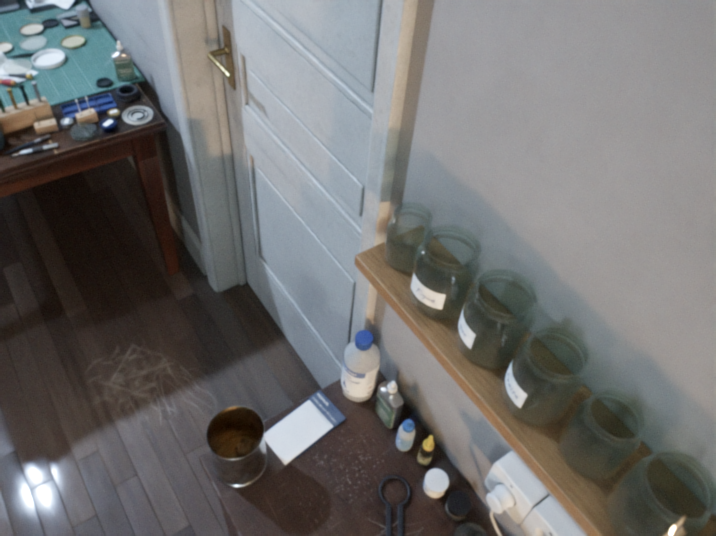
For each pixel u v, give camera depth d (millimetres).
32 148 1680
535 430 704
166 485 1838
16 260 2386
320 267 1677
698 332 584
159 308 2278
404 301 819
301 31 1269
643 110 544
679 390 631
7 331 2163
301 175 1527
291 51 1314
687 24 480
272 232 1909
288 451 1153
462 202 822
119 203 2640
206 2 1550
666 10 491
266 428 1184
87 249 2450
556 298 738
